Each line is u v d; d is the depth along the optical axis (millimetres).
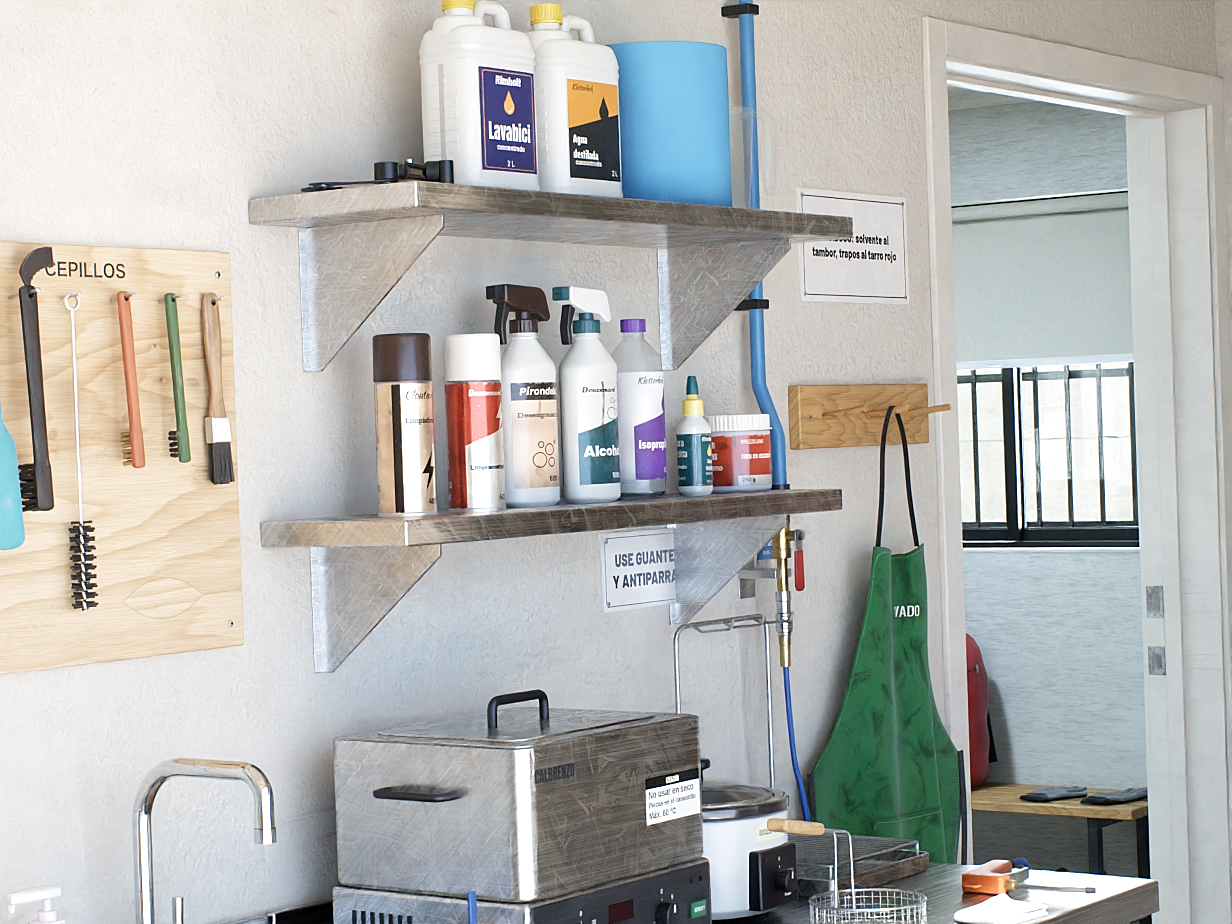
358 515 2989
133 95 2745
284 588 2909
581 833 2763
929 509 4041
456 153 2945
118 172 2726
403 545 2758
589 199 2970
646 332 3461
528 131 3009
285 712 2907
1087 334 7365
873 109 3933
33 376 2563
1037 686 7480
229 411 2825
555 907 2723
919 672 3862
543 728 2836
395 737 2822
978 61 4173
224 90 2851
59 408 2635
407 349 2891
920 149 4041
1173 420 4923
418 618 3087
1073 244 7389
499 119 2967
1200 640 4916
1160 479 4943
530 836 2698
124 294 2679
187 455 2729
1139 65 4633
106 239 2711
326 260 2928
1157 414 4953
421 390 2899
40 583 2611
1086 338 7367
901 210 3985
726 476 3402
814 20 3806
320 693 2952
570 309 3140
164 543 2745
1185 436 4921
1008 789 7390
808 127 3788
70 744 2659
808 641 3760
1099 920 3189
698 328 3461
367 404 3024
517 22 3258
